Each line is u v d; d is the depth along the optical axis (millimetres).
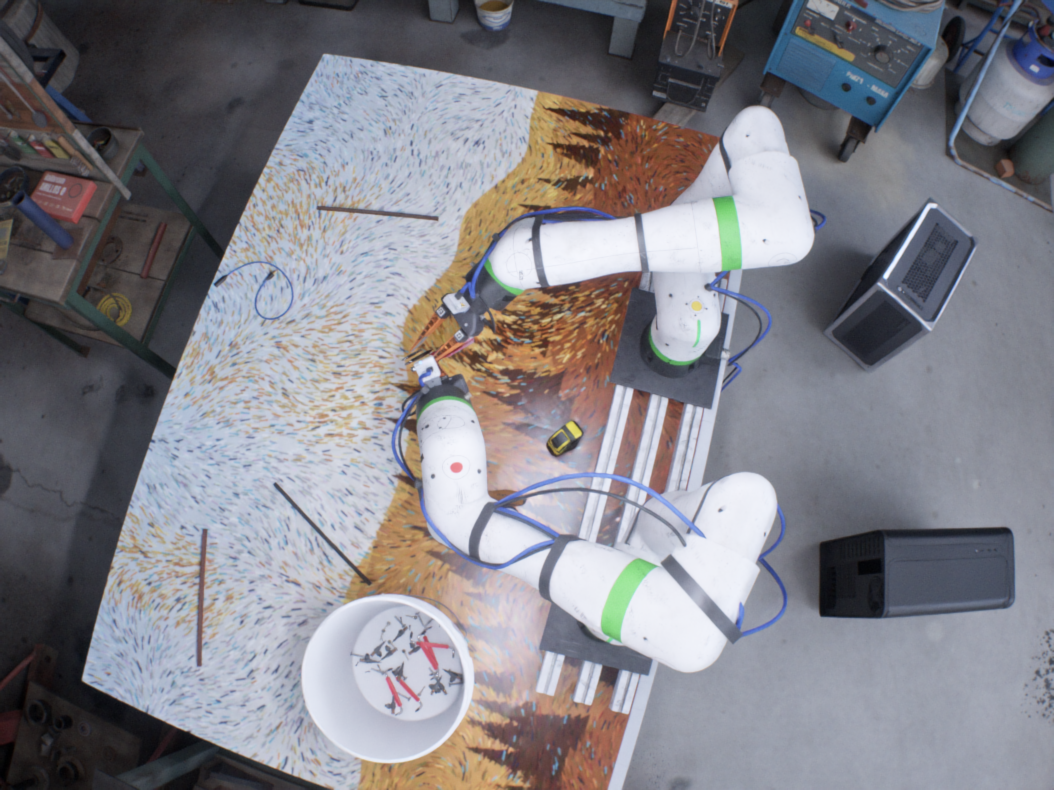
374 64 1988
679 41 2564
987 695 2177
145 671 1533
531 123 1925
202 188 2720
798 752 2153
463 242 1824
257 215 1851
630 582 968
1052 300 2606
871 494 2389
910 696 2191
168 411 1706
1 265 1652
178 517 1636
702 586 921
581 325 1764
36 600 2275
